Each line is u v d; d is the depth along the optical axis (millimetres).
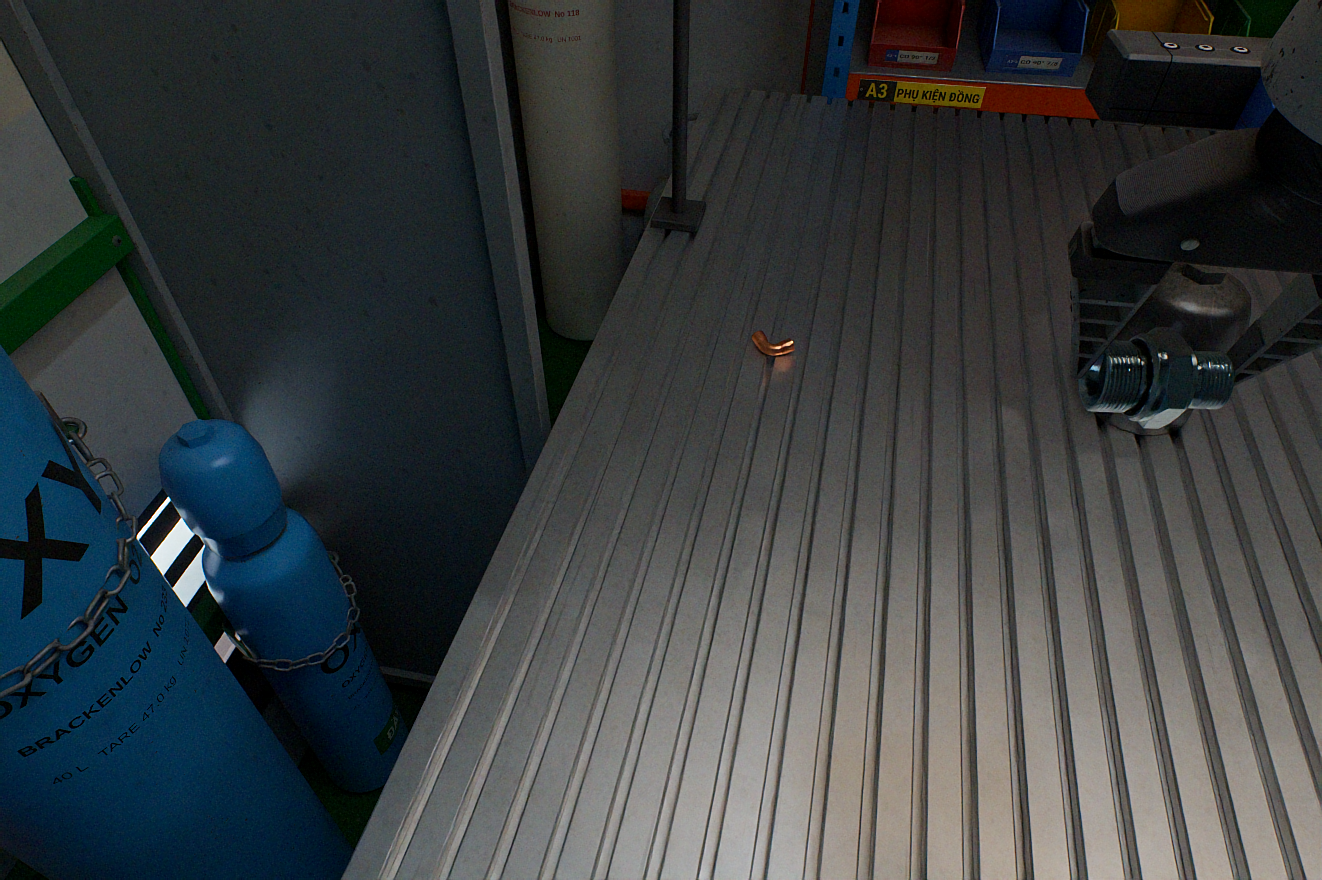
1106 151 1222
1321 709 621
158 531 1112
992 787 581
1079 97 1373
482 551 1215
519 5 1710
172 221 900
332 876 1073
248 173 837
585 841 557
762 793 579
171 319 987
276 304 954
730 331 935
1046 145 1236
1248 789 580
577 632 681
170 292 975
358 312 938
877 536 733
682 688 633
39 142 826
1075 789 581
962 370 905
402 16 697
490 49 693
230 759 821
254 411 1096
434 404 1018
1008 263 1025
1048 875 542
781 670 644
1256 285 994
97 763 679
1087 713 618
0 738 610
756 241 1063
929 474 792
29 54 779
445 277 878
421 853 553
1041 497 771
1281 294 356
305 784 1029
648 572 708
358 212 843
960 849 553
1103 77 334
